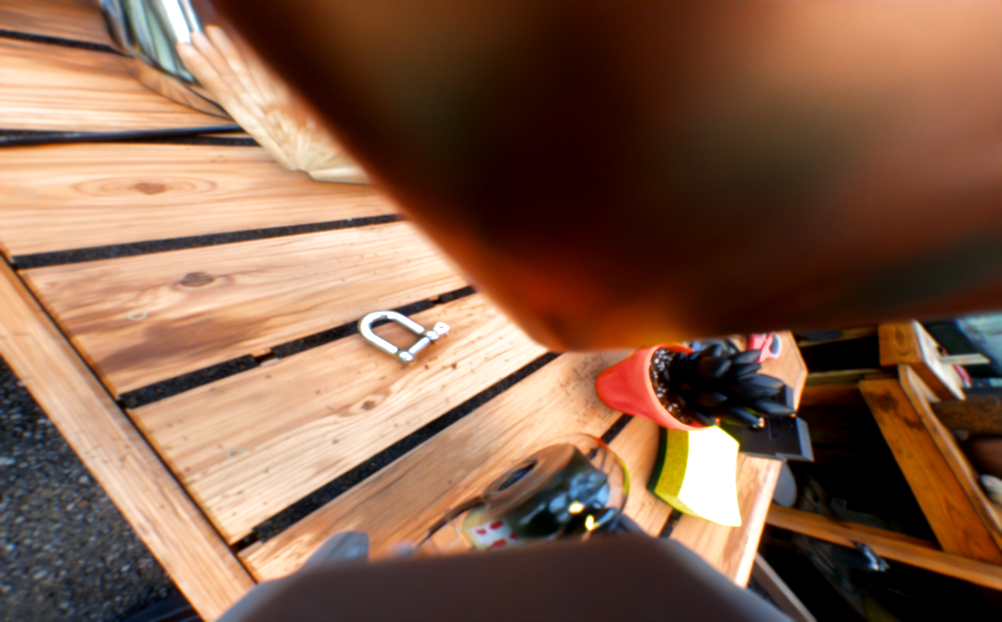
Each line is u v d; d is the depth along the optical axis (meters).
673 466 0.214
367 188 0.218
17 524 0.514
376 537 0.135
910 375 0.884
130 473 0.111
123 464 0.111
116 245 0.138
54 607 0.496
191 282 0.145
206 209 0.162
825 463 1.216
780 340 0.414
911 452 0.801
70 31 0.170
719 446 0.232
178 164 0.166
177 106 0.180
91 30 0.176
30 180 0.134
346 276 0.181
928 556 0.677
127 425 0.116
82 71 0.164
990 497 0.698
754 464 0.285
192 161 0.170
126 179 0.151
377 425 0.155
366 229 0.202
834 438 1.235
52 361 0.114
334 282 0.177
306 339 0.157
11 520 0.512
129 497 0.108
